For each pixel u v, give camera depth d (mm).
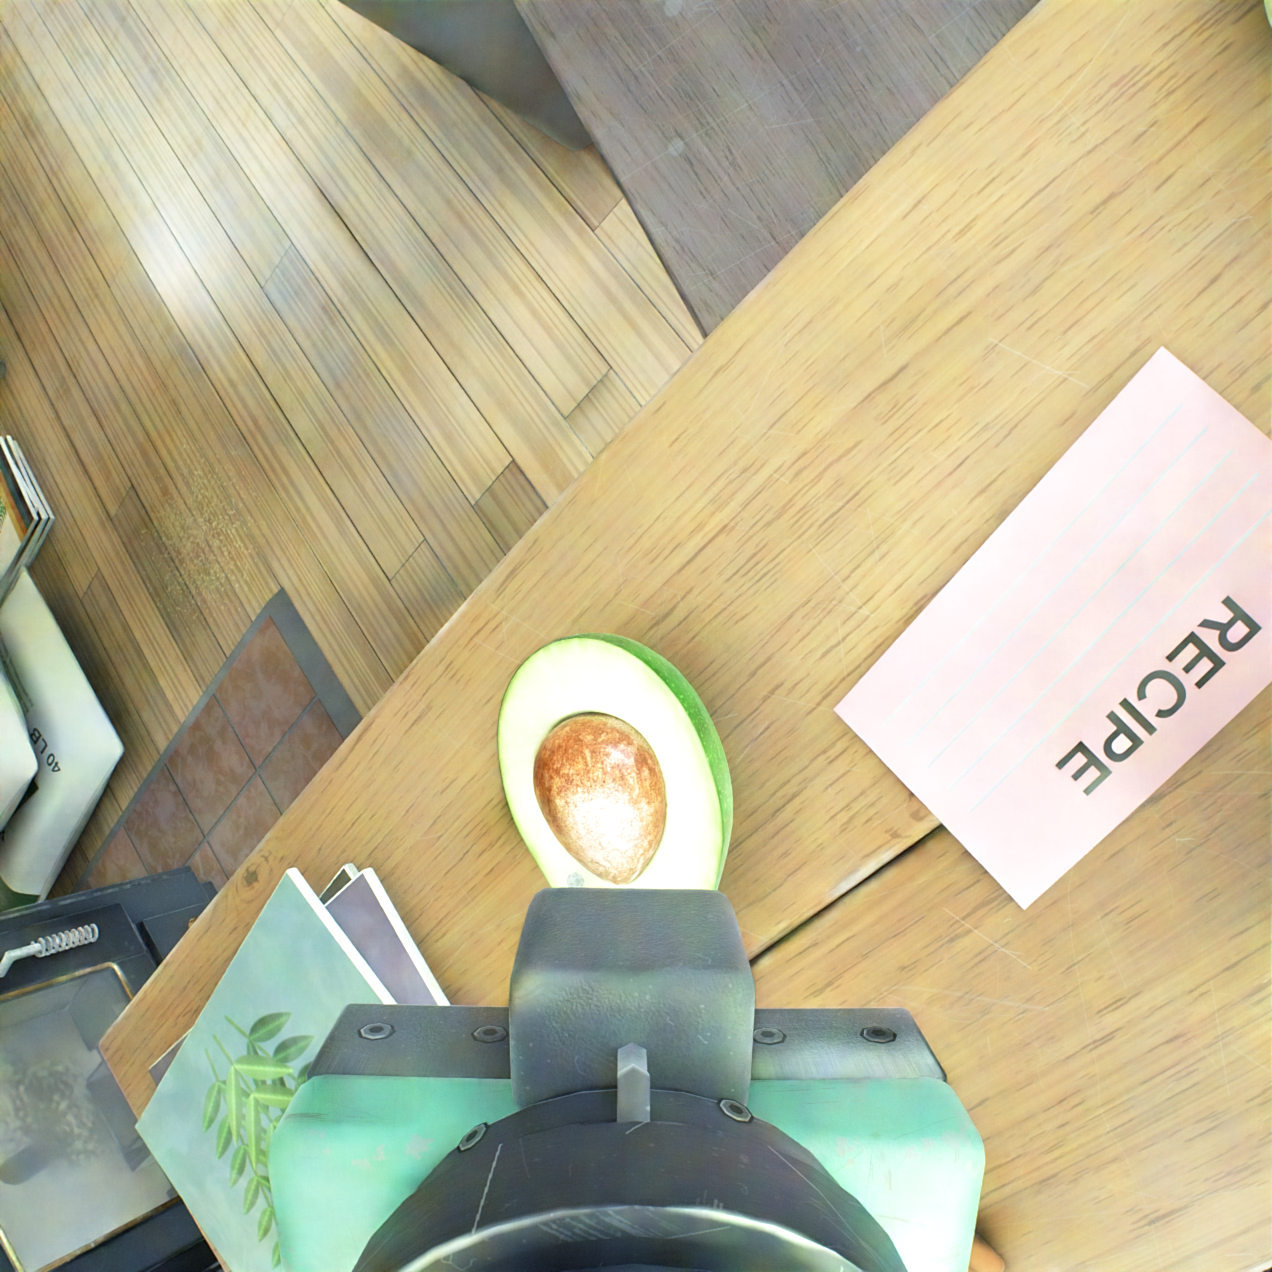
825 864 300
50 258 1596
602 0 591
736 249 578
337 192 1281
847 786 294
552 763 272
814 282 276
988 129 249
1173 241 233
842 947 301
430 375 1249
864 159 536
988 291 256
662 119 586
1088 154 239
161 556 1538
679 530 306
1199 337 235
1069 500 253
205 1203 450
